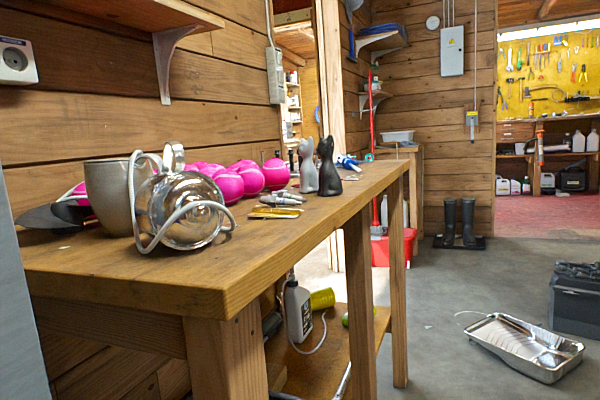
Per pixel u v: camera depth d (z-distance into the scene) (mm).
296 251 455
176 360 1075
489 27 2971
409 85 3277
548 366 1557
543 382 1449
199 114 1162
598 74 4778
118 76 890
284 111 5452
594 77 4799
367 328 901
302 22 3520
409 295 2300
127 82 913
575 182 4933
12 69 659
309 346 1284
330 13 2427
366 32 2796
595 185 4984
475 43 2960
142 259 415
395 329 1454
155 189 403
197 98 1152
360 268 876
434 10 3091
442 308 2109
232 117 1327
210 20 933
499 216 3996
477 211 3271
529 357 1596
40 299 480
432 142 3308
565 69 4896
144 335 420
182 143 1093
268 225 527
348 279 893
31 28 711
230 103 1334
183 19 893
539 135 4685
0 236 265
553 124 5064
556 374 1432
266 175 814
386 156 2923
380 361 1675
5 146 672
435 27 3078
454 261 2804
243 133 1393
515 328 1777
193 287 331
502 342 1681
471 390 1453
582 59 4809
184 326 377
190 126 1124
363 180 911
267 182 818
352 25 2739
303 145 767
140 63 950
